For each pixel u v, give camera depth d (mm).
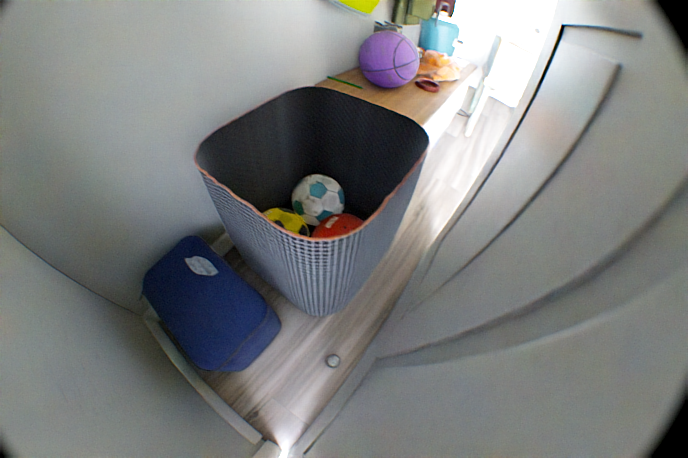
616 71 56
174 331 485
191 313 516
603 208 68
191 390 506
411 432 133
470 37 1684
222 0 341
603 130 76
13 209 181
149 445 197
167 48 331
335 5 539
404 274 861
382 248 685
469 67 1148
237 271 850
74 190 311
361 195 952
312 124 801
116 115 326
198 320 508
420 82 844
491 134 1499
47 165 232
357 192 953
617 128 60
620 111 56
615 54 53
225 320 515
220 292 556
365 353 684
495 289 167
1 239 149
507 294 142
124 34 236
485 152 1345
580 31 105
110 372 275
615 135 63
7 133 124
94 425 138
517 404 67
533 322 101
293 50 608
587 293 67
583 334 54
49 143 219
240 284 572
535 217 152
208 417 437
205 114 518
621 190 55
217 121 562
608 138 70
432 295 411
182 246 626
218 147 568
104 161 352
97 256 421
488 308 161
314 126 808
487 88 1105
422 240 947
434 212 1033
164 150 476
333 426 354
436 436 103
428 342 250
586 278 72
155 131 428
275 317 658
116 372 292
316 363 678
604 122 74
